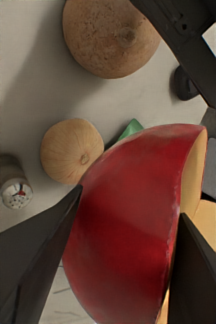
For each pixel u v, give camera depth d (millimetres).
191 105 452
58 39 295
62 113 332
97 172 131
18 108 301
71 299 396
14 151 318
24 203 256
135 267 104
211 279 81
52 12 280
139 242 102
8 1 254
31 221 84
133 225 104
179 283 103
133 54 253
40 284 81
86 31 235
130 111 387
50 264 90
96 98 349
